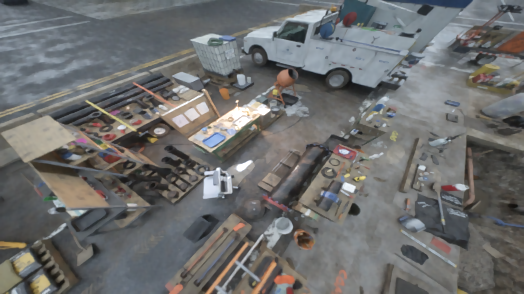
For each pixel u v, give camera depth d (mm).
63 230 2532
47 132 1779
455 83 5431
